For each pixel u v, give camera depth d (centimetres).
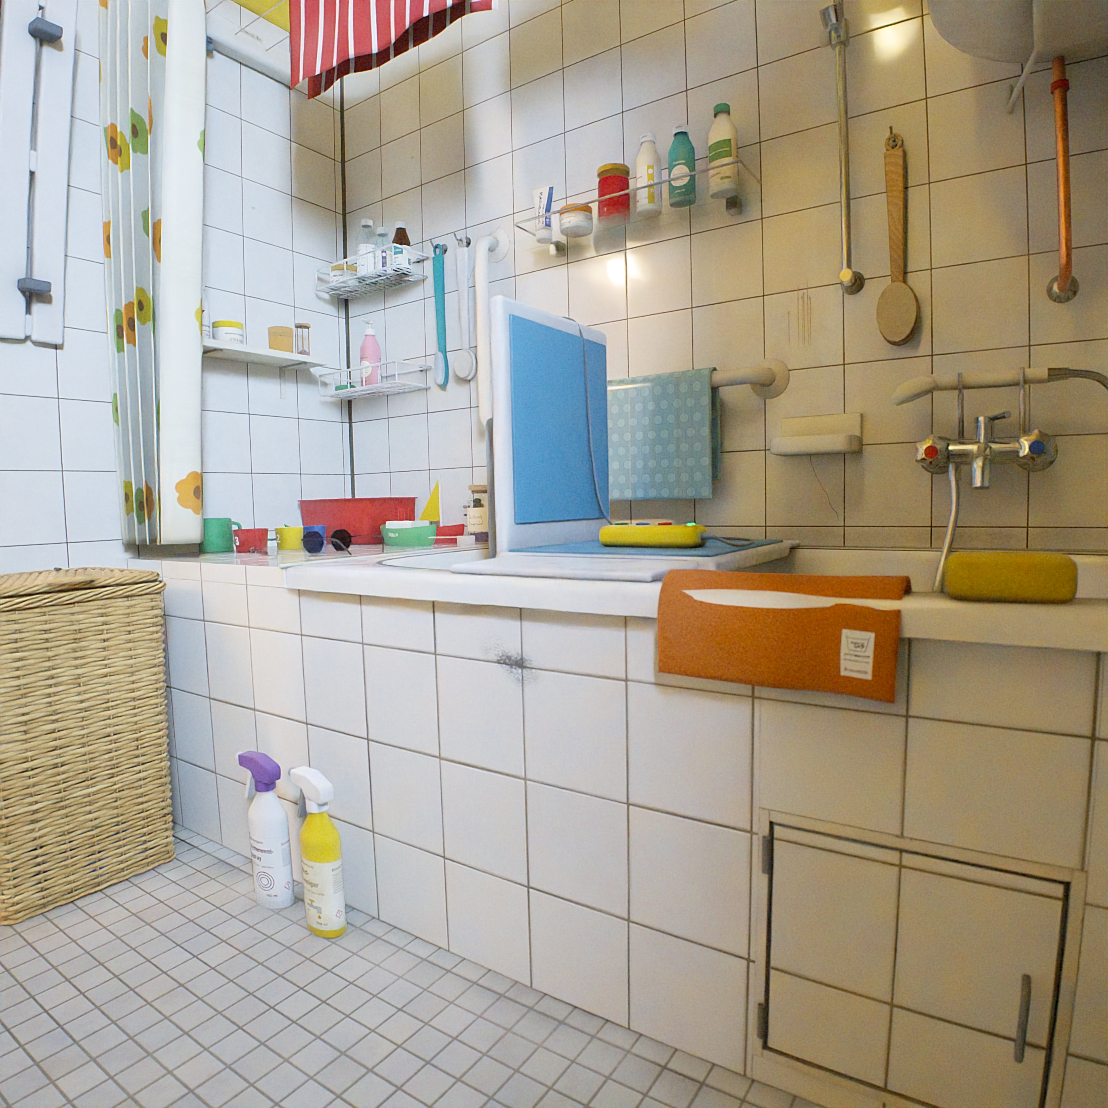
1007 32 94.3
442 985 96.6
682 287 147.7
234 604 128.2
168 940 106.6
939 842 65.7
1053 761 59.9
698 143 143.0
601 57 153.5
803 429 135.4
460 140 177.3
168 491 142.8
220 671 132.8
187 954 103.2
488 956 99.8
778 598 71.3
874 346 127.9
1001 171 113.9
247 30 169.1
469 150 176.0
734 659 73.5
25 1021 87.4
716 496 147.4
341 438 206.0
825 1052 73.1
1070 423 111.9
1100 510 110.5
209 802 139.5
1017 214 113.3
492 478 124.6
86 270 146.7
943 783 65.1
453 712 99.6
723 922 78.9
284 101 185.1
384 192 193.6
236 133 174.1
